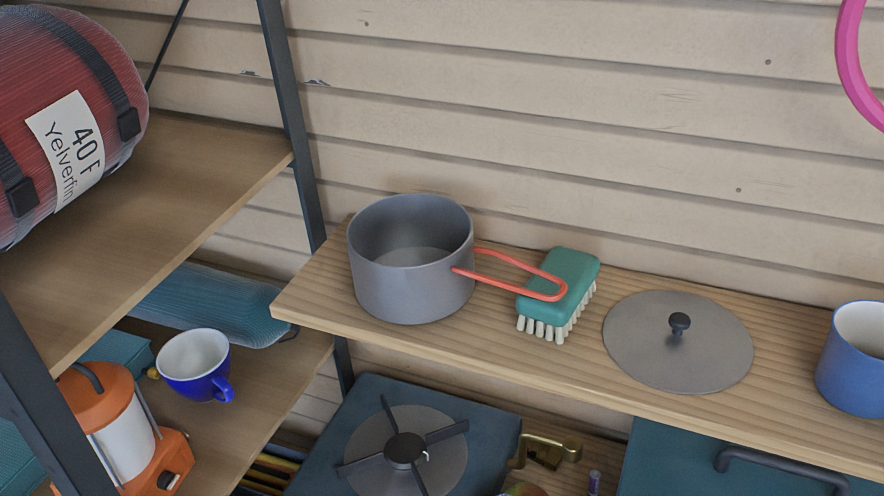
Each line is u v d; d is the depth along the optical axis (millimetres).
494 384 1080
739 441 666
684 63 680
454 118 826
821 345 735
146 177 851
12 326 559
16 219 682
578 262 785
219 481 906
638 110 728
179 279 1068
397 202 855
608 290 820
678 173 753
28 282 703
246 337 1025
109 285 692
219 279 1060
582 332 769
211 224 765
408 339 777
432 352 767
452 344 767
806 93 659
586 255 794
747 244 770
